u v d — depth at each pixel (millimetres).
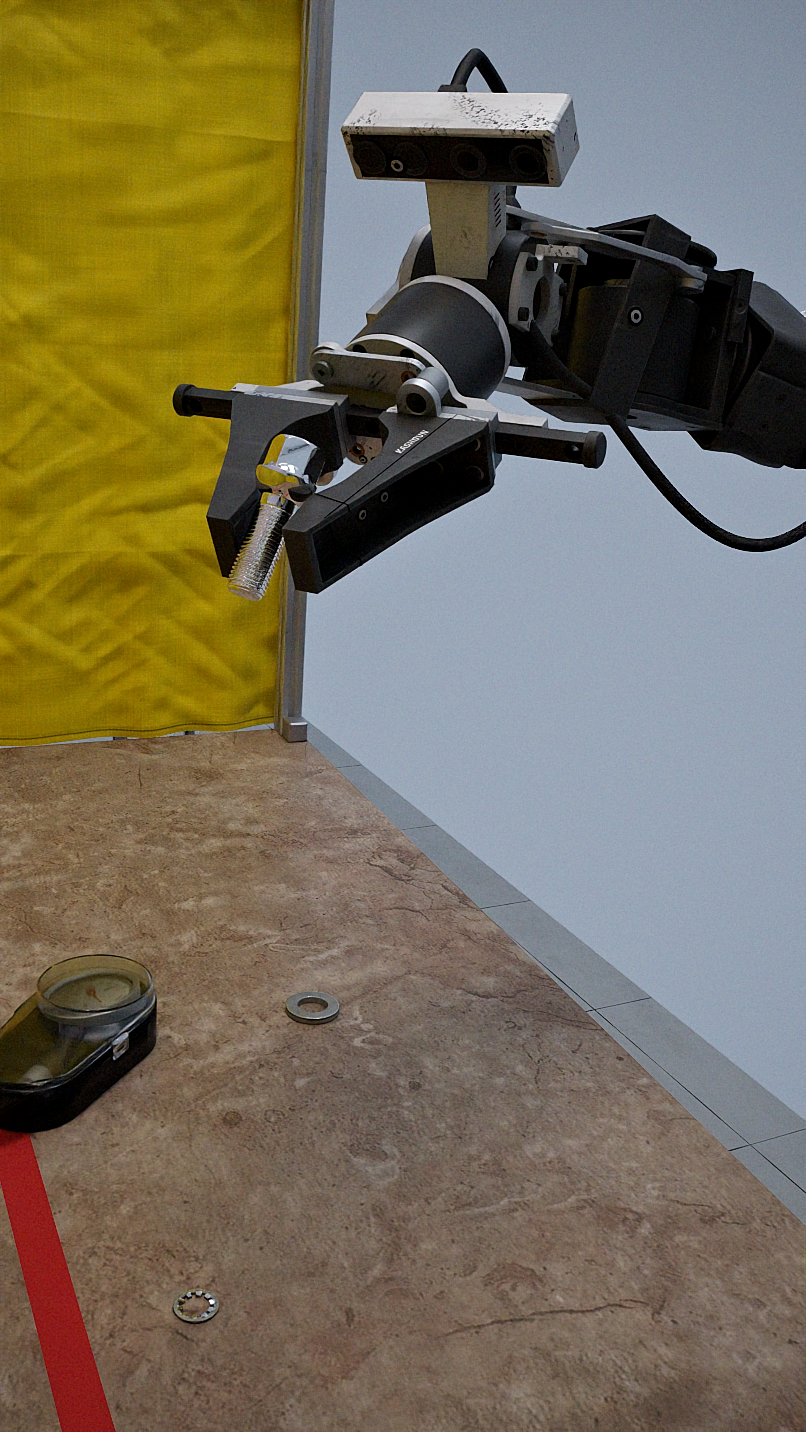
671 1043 2172
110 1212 577
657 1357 517
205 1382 491
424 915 869
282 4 1028
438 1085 685
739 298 603
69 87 987
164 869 910
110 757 1109
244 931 832
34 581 1083
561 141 501
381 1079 687
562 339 636
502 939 844
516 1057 715
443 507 478
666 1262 569
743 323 607
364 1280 547
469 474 482
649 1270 564
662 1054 2139
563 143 503
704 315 620
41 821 974
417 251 562
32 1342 504
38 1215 572
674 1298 548
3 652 1093
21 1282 533
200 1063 690
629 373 578
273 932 833
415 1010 755
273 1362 503
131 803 1017
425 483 492
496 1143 642
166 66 1006
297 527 440
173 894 875
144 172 1021
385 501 475
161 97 1011
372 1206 592
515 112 503
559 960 2419
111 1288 534
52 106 986
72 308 1036
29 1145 617
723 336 607
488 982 790
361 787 3180
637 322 574
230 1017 735
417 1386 496
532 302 558
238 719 1194
